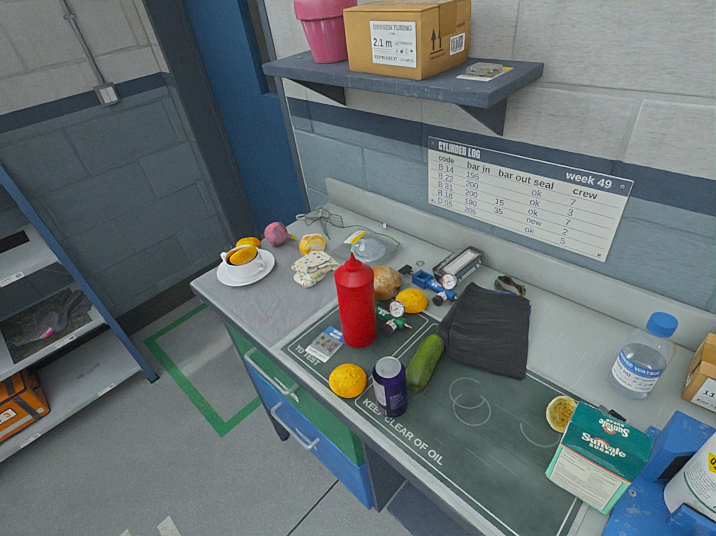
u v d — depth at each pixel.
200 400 1.887
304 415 1.088
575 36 0.672
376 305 0.941
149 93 1.884
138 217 2.063
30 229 1.667
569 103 0.733
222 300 1.054
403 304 0.883
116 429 1.815
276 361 0.894
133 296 2.207
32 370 1.975
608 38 0.642
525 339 0.837
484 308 0.912
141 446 1.736
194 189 2.224
